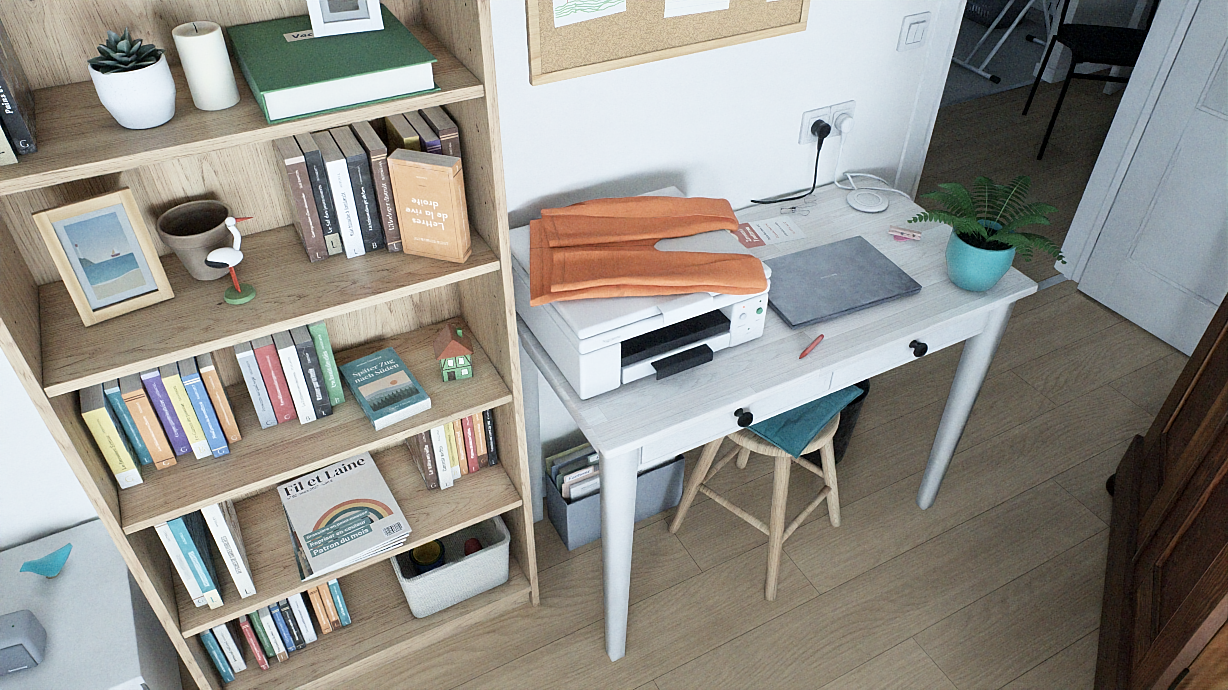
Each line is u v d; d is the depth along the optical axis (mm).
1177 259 2771
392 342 1769
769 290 1803
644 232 1676
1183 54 2548
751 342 1703
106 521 1375
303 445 1547
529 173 1753
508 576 2055
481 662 1991
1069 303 3059
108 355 1262
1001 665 1995
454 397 1646
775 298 1782
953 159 3870
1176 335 2843
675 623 2072
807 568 2196
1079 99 4369
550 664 1989
